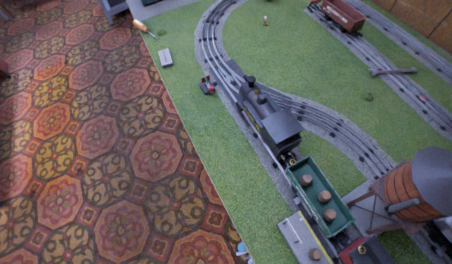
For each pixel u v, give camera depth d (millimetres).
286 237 404
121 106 1605
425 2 655
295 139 432
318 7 768
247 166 493
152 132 1482
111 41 2004
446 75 596
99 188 1304
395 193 293
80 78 1785
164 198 1262
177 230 1172
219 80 613
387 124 525
